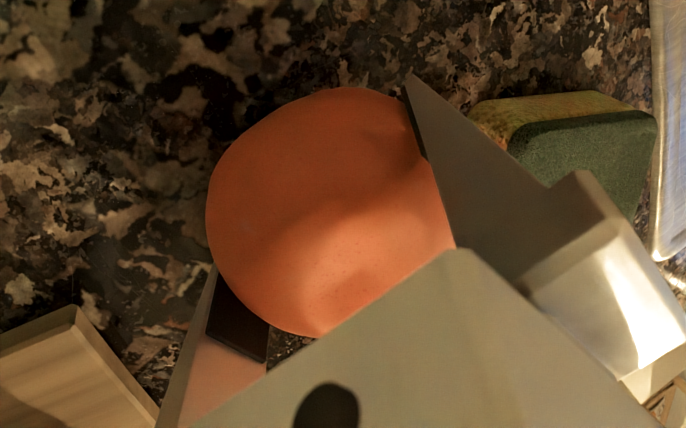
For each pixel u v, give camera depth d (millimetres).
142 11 111
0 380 131
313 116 107
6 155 114
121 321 152
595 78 173
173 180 136
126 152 127
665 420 2704
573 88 172
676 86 187
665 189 219
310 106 110
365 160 103
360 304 120
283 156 103
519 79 161
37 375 135
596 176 152
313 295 116
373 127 105
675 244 249
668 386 2415
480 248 58
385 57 140
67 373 139
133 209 135
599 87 176
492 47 151
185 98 126
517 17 149
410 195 106
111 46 112
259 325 137
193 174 137
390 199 104
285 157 103
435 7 138
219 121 132
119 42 112
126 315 152
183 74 122
